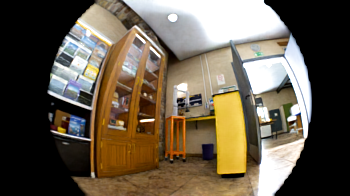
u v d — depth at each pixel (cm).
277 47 183.6
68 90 63.1
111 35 165.8
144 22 206.1
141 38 154.2
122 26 192.5
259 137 106.1
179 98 298.4
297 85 140.5
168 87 335.3
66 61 67.0
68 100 60.6
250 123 155.7
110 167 73.5
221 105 110.0
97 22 127.0
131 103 117.0
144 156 117.7
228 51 266.2
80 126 66.0
